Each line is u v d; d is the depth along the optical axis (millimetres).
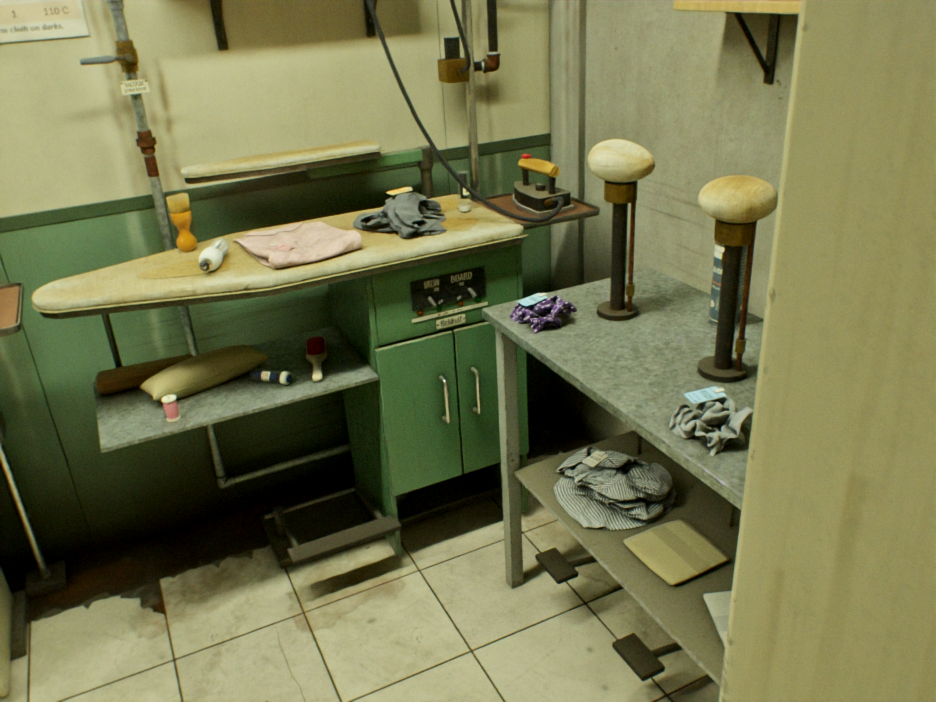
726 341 1433
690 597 1548
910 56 215
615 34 2096
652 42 1972
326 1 2067
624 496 1761
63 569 2244
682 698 1779
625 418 1367
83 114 1918
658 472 1829
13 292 1782
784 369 285
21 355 2058
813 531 290
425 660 1917
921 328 231
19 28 1795
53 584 2191
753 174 1773
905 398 242
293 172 2192
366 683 1864
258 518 2460
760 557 321
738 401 1376
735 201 1280
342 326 2167
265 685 1874
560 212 2109
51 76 1860
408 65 2225
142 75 1943
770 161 1720
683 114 1933
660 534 1696
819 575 293
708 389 1350
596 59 2196
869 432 257
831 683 300
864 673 284
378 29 1830
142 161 2015
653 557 1638
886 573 264
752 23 1675
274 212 2212
